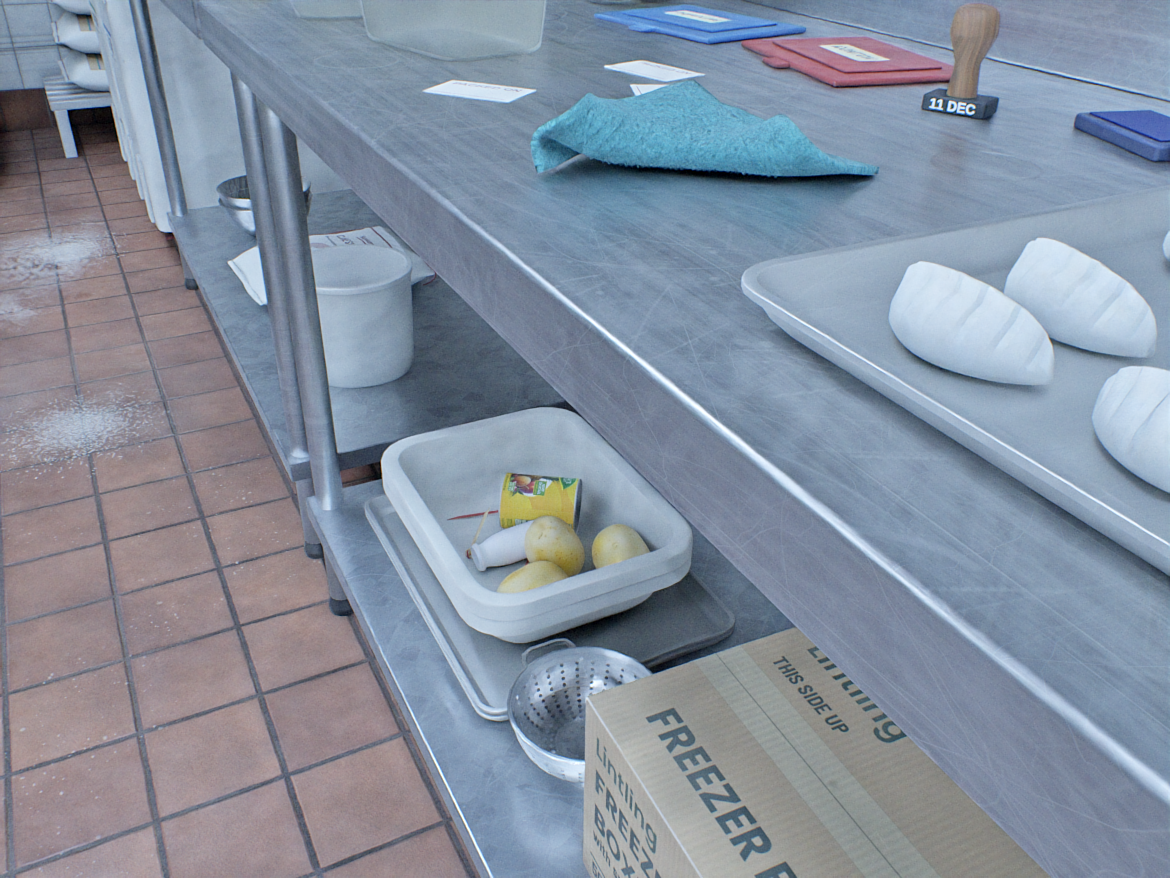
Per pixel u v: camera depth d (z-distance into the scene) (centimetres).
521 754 108.9
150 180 264.3
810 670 89.5
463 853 121.3
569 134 58.2
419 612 128.3
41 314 251.5
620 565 117.1
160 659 148.5
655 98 62.1
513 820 101.6
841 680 88.5
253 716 139.3
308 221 254.5
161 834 122.9
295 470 158.5
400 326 178.3
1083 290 38.8
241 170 272.4
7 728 136.8
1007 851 73.9
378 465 194.7
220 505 182.3
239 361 187.6
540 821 101.6
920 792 78.3
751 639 125.1
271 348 192.4
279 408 172.6
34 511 179.8
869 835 74.8
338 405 173.9
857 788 78.5
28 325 245.9
